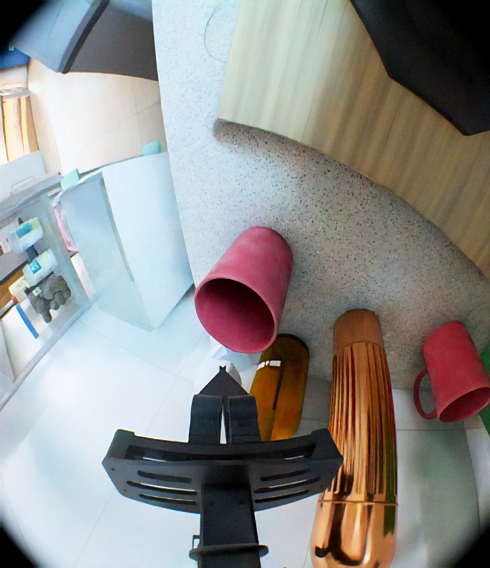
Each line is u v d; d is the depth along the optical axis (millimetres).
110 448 79
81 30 221
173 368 377
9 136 1490
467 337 147
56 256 446
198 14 105
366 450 108
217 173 202
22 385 303
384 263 185
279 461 82
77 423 264
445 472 142
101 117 992
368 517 72
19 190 999
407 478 164
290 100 128
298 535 151
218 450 96
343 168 156
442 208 118
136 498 81
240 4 86
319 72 107
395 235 165
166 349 417
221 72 140
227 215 226
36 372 344
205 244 259
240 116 148
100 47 334
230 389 148
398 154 116
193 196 227
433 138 94
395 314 208
